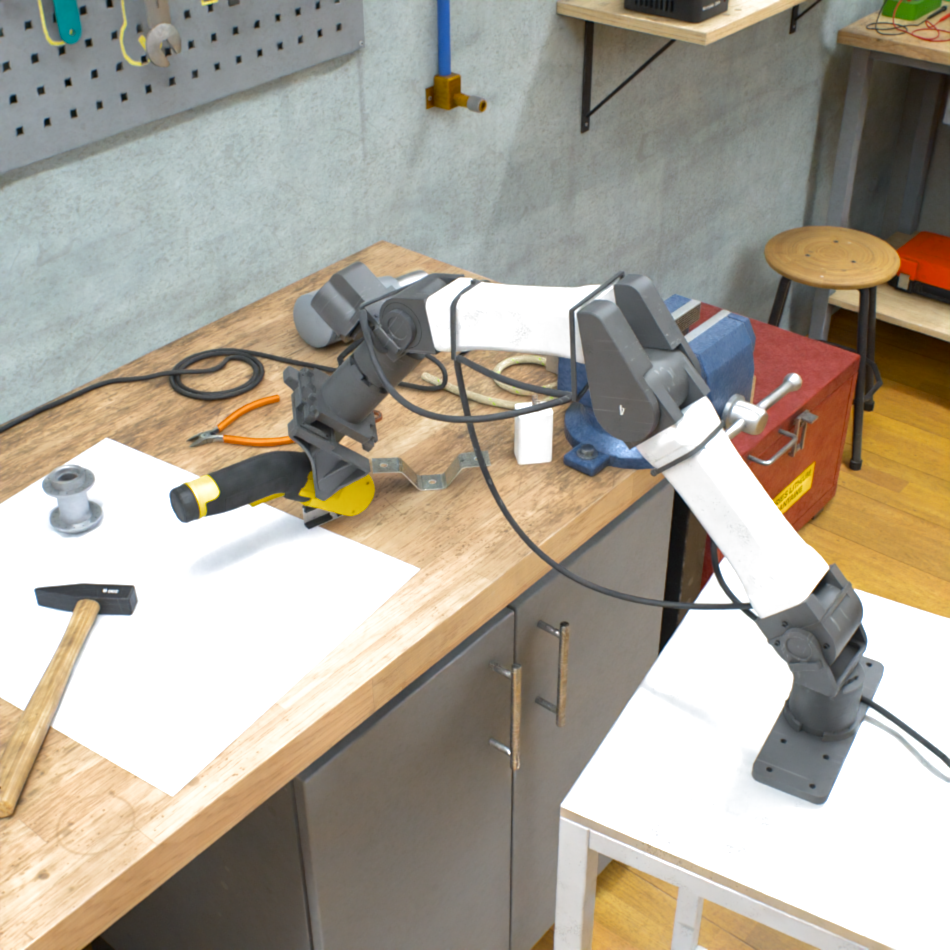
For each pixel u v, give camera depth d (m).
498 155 2.313
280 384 1.772
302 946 1.526
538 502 1.545
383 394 1.365
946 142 3.633
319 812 1.385
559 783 1.847
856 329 3.747
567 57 2.365
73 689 1.295
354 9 1.895
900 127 3.700
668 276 2.961
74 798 1.181
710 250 3.075
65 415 1.712
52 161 1.619
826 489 2.970
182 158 1.773
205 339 1.876
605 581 1.723
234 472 1.368
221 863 1.574
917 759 1.215
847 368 2.789
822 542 2.941
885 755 1.220
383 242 2.138
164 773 1.204
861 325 3.014
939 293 3.397
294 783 1.357
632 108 2.593
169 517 1.526
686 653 1.335
